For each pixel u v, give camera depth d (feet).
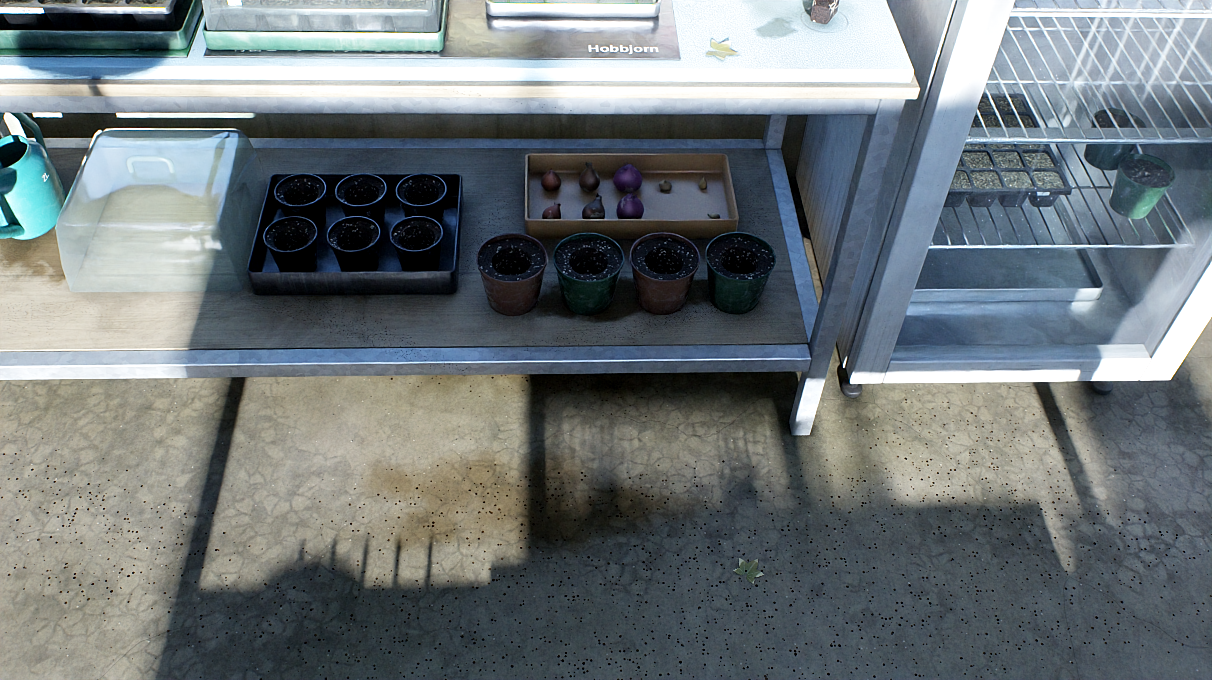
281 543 6.041
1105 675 5.686
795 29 4.901
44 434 6.479
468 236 6.698
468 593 5.875
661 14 4.931
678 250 6.249
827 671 5.646
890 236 5.611
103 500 6.182
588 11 4.858
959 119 4.992
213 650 5.606
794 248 6.738
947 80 4.829
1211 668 5.733
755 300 6.281
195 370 5.977
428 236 6.435
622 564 6.025
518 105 4.766
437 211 6.577
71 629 5.656
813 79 4.731
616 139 7.408
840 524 6.251
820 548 6.140
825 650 5.725
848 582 6.001
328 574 5.922
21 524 6.063
